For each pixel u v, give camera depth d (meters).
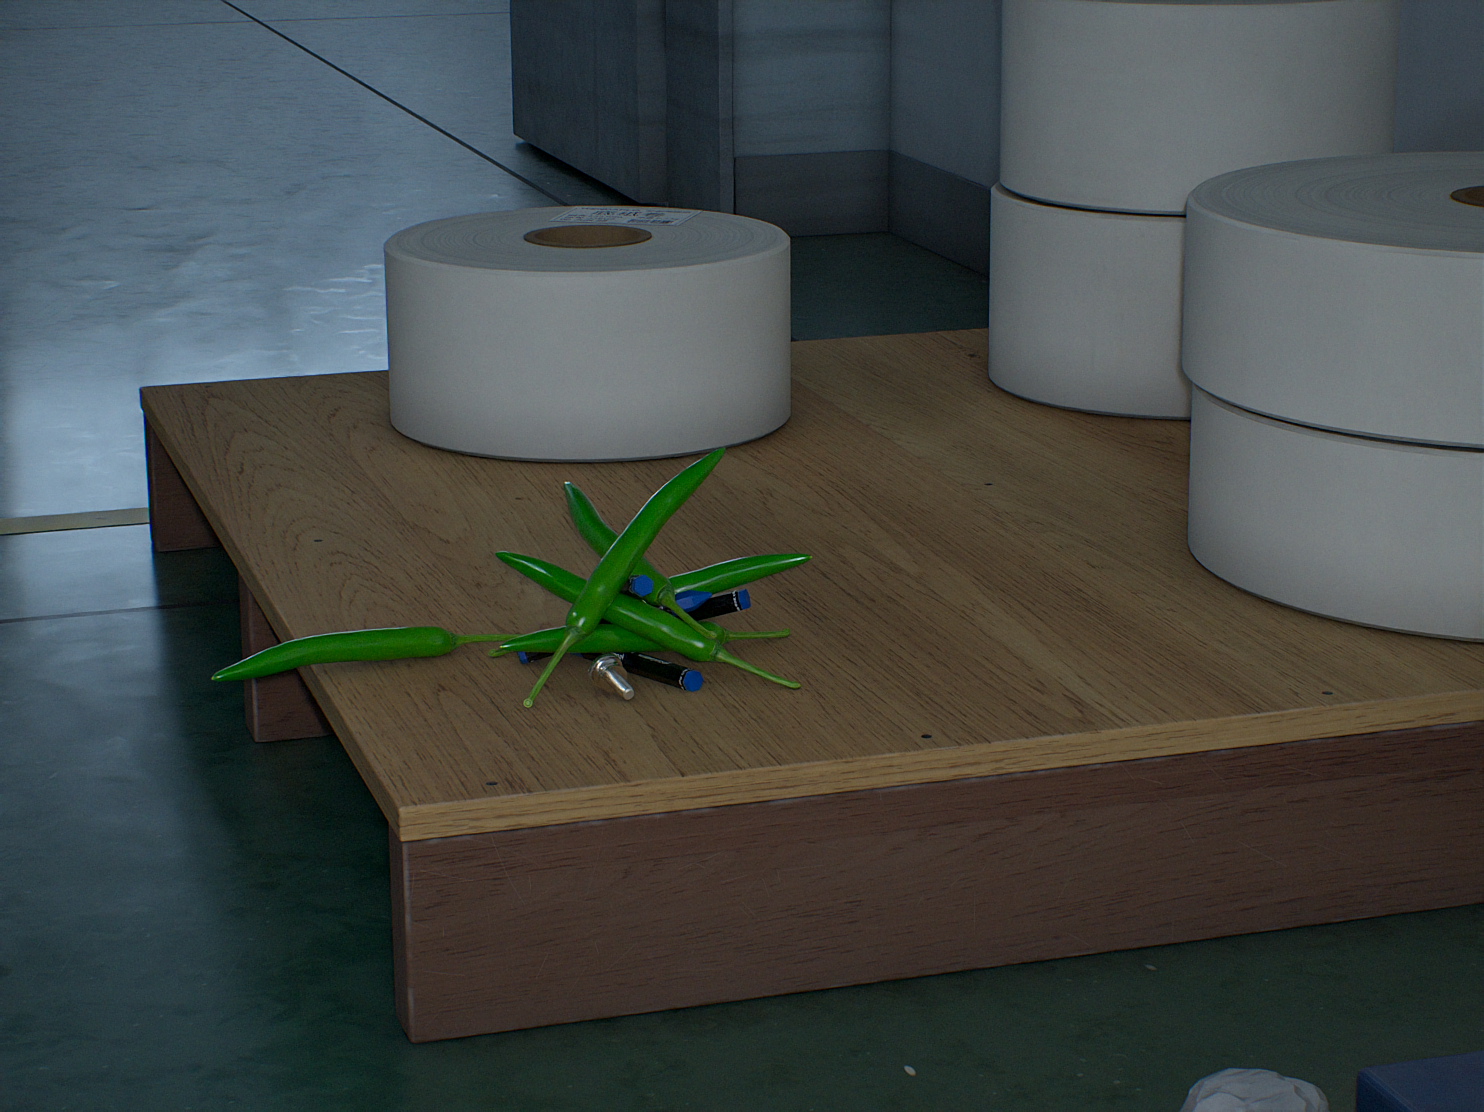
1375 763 1.659
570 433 2.156
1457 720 1.666
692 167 3.846
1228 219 1.807
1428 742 1.665
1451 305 1.701
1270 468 1.802
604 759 1.564
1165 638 1.758
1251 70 2.207
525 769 1.550
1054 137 2.273
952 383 2.410
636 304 2.137
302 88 5.262
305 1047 1.531
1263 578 1.821
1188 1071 1.498
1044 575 1.885
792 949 1.582
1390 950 1.641
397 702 1.654
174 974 1.619
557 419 2.153
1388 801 1.667
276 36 6.064
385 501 2.067
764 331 2.211
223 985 1.605
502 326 2.145
